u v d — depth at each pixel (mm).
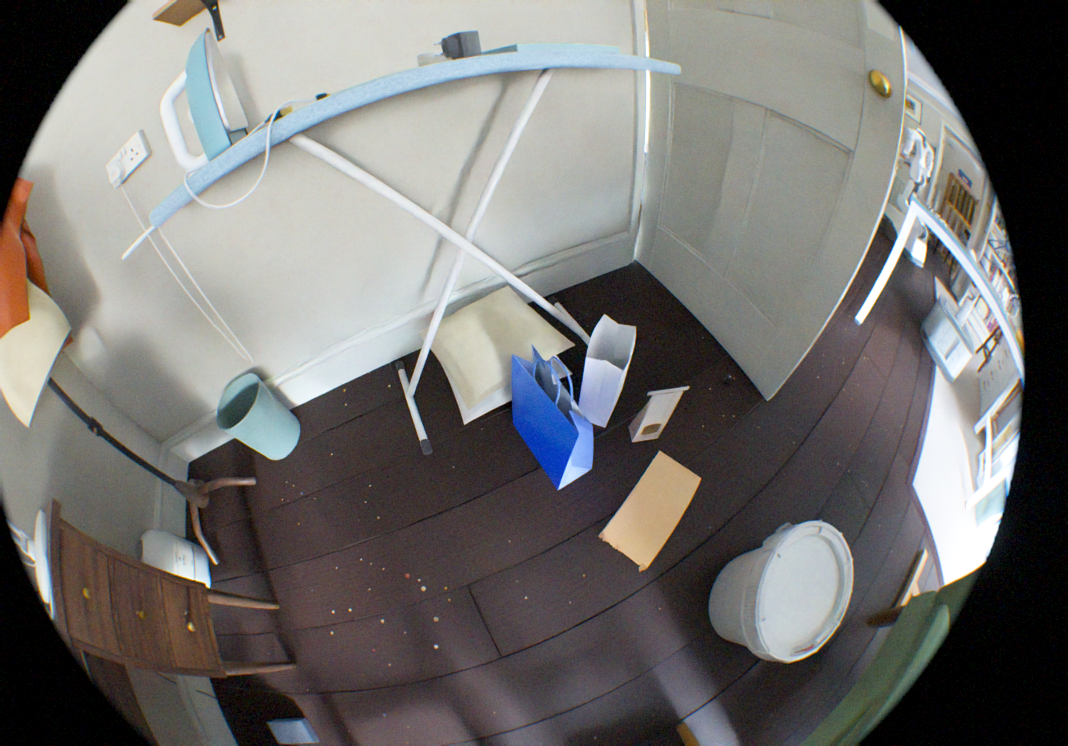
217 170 247
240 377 884
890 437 597
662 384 960
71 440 317
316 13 323
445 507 819
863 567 395
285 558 736
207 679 364
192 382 806
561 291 1286
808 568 356
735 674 386
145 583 237
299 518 821
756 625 316
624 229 1215
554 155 873
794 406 812
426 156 736
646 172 1021
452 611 640
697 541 655
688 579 599
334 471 918
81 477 320
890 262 638
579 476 824
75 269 284
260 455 979
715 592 534
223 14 180
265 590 661
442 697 486
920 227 890
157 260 507
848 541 479
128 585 186
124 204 338
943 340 543
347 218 763
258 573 697
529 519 774
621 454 845
